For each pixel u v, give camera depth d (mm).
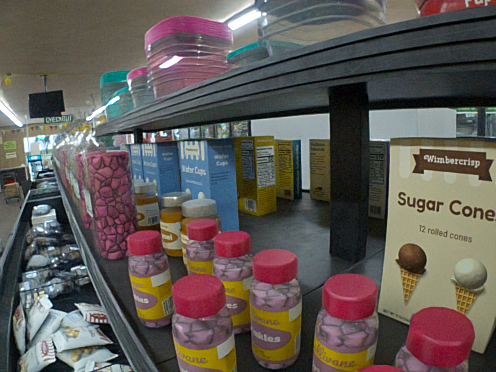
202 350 190
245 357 269
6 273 2049
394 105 544
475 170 218
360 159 431
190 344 190
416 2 280
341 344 176
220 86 412
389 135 1588
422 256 270
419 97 459
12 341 1252
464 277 234
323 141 866
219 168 597
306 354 267
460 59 165
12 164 13967
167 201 506
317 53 271
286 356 243
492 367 198
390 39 209
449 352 118
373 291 178
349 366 177
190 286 202
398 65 204
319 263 474
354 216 454
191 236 342
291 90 303
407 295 287
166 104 574
